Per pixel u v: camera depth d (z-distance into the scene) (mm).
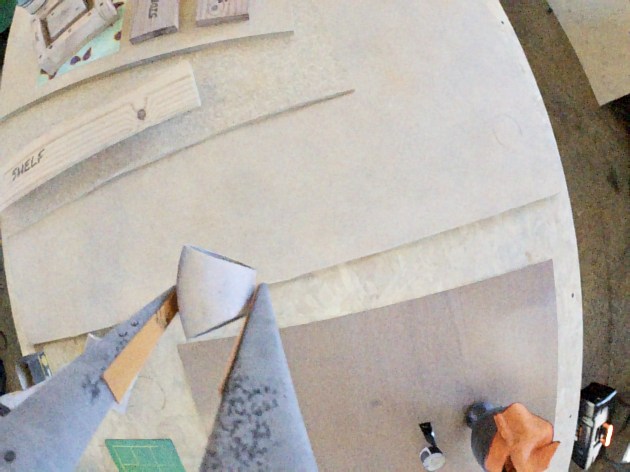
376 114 490
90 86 457
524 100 506
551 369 504
